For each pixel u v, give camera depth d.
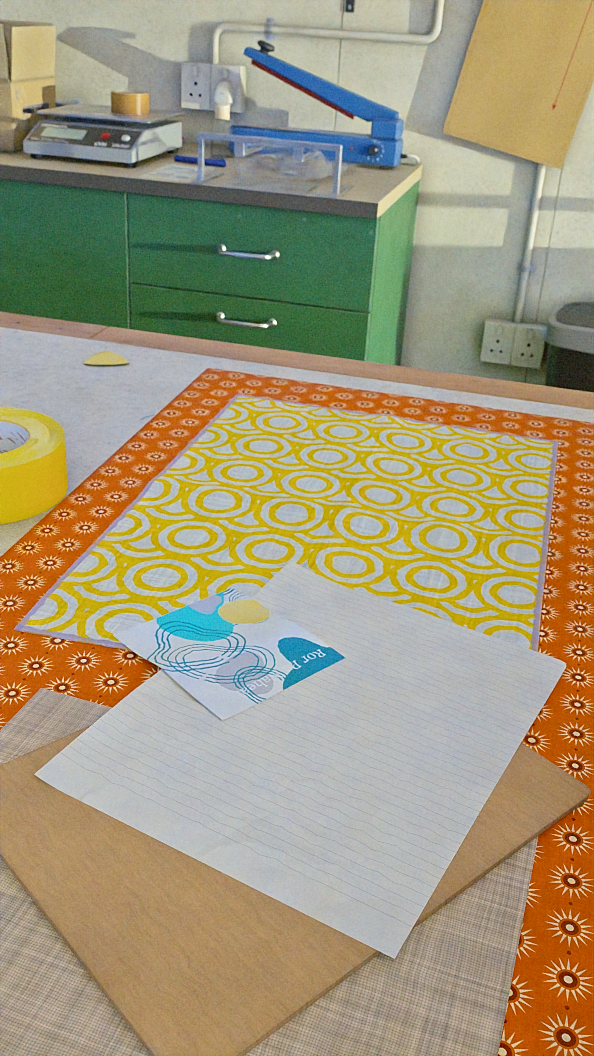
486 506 0.875
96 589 0.724
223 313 2.376
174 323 2.421
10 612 0.694
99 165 2.392
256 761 0.565
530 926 0.480
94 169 2.338
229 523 0.823
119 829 0.515
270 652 0.651
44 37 2.506
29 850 0.499
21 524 0.808
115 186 2.285
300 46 2.635
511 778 0.565
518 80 2.507
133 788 0.541
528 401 1.118
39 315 2.509
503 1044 0.425
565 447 1.005
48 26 2.511
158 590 0.726
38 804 0.527
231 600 0.718
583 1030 0.433
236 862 0.499
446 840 0.519
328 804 0.538
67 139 2.399
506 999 0.443
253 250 2.288
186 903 0.475
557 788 0.560
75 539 0.789
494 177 2.652
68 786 0.540
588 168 2.582
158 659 0.644
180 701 0.609
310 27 2.608
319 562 0.768
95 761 0.558
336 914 0.474
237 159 2.587
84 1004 0.430
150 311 2.424
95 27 2.753
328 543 0.796
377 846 0.513
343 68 2.631
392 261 2.459
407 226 2.600
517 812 0.540
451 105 2.574
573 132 2.527
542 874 0.509
